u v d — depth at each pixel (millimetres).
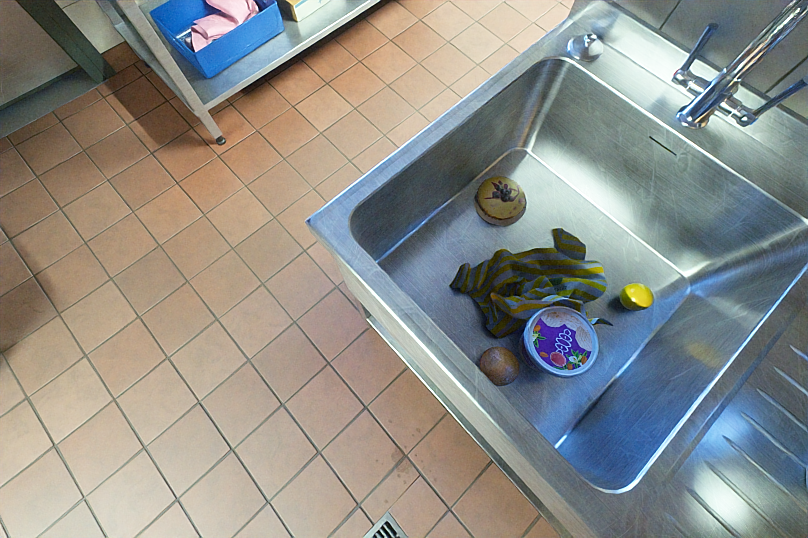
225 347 1429
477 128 779
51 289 1505
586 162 892
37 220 1607
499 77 751
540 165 992
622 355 826
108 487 1274
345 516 1244
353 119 1796
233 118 1794
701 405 545
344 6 1737
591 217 940
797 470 524
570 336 726
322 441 1319
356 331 1450
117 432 1330
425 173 754
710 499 511
